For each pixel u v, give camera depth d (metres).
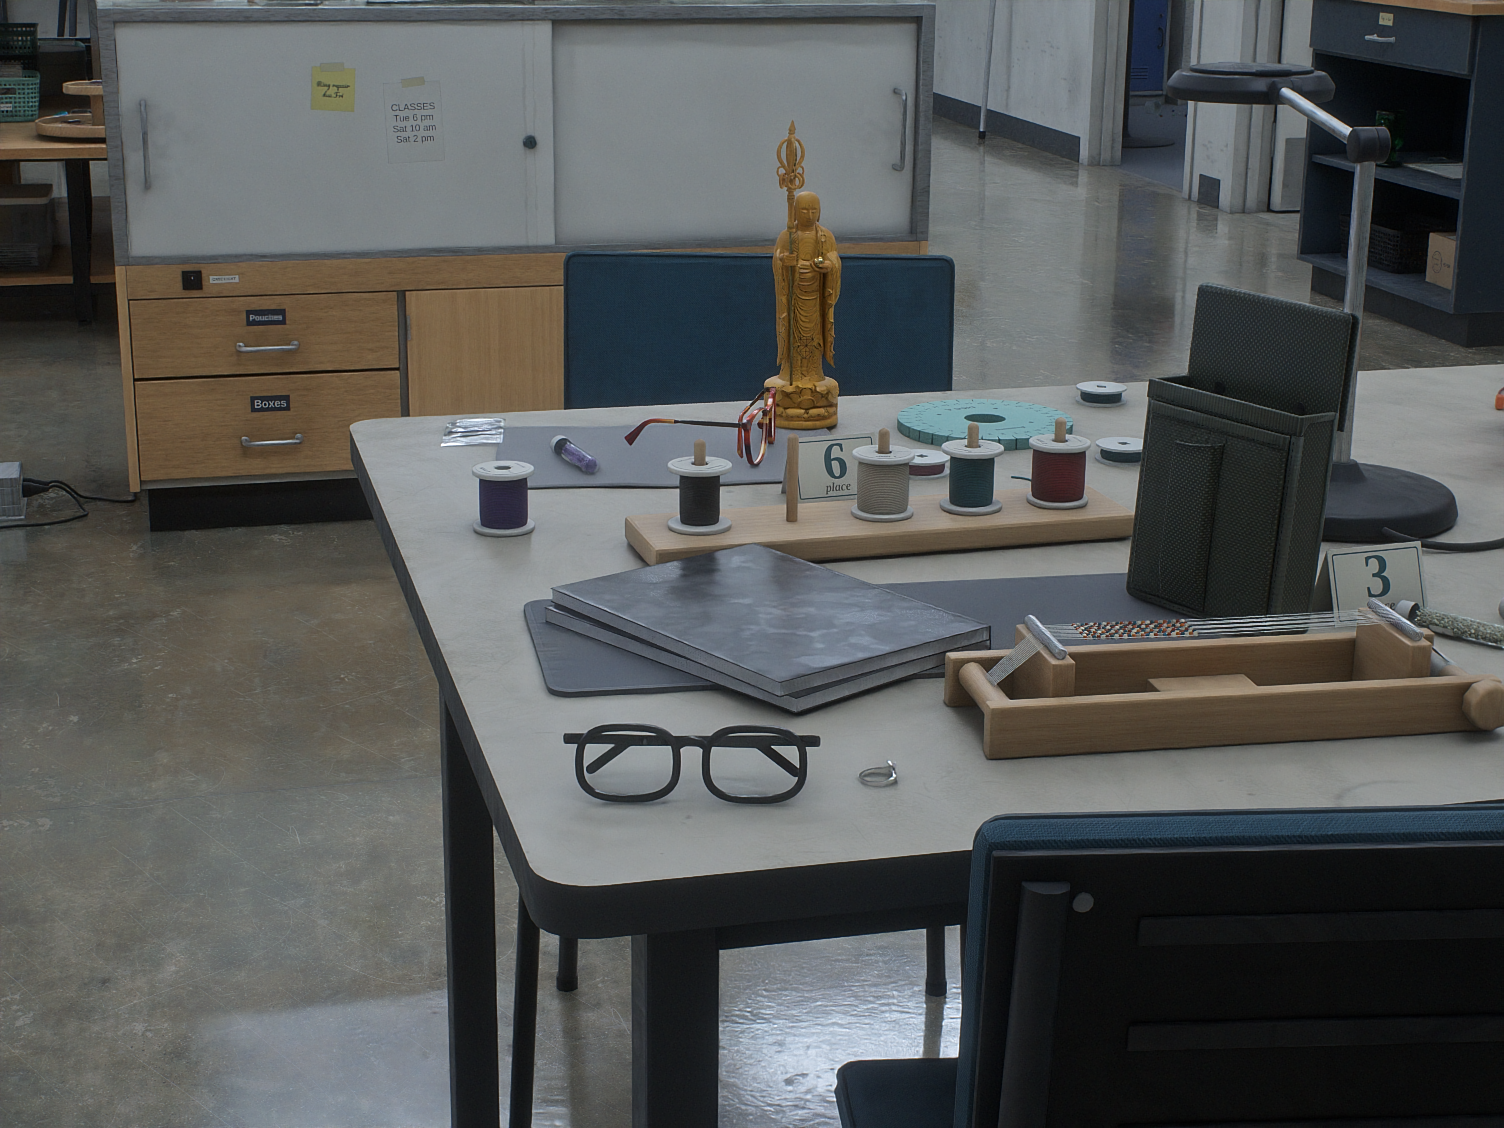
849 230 4.548
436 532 1.738
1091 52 9.486
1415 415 2.128
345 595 4.043
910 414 2.070
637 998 1.271
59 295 6.222
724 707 1.391
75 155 5.805
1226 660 1.417
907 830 1.220
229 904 2.867
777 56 4.421
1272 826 1.027
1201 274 7.178
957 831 1.219
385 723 3.459
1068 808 1.250
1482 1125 1.087
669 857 1.184
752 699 1.404
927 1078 1.527
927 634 1.452
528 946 2.184
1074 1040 1.053
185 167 4.195
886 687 1.427
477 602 1.579
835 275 2.021
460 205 4.333
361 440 2.002
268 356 4.317
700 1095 1.272
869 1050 2.534
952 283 2.439
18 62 6.512
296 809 3.149
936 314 2.443
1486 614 1.575
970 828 1.223
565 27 4.309
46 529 4.411
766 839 1.207
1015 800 1.259
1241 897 1.028
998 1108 1.065
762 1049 2.534
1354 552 1.553
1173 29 11.869
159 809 3.145
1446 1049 1.070
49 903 2.866
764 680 1.380
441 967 2.711
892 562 1.676
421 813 3.140
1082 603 1.577
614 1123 2.385
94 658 3.721
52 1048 2.524
